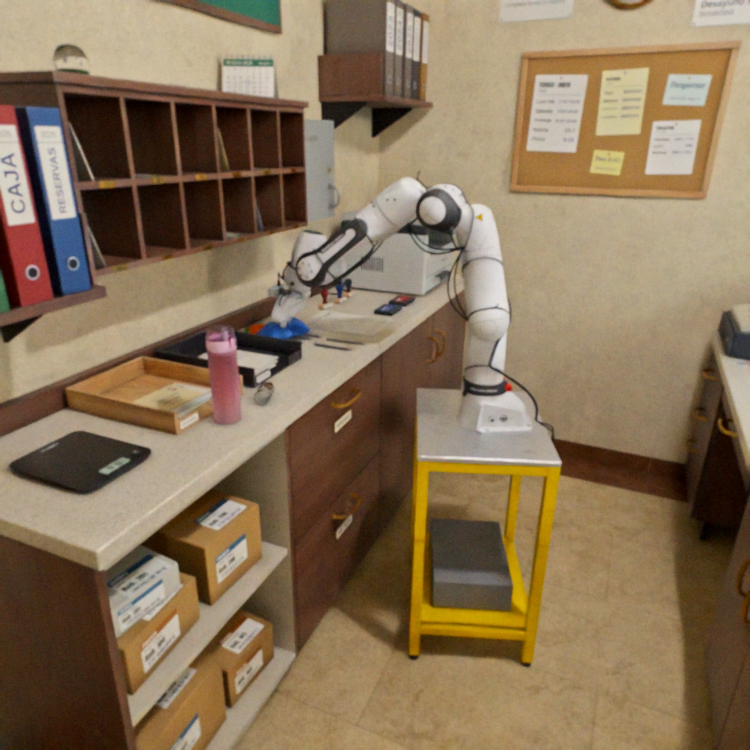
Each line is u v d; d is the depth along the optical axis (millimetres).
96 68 1415
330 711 1691
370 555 2317
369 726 1650
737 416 1782
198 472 1173
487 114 2677
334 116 2357
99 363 1559
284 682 1779
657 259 2598
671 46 2310
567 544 2397
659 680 1805
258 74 1768
